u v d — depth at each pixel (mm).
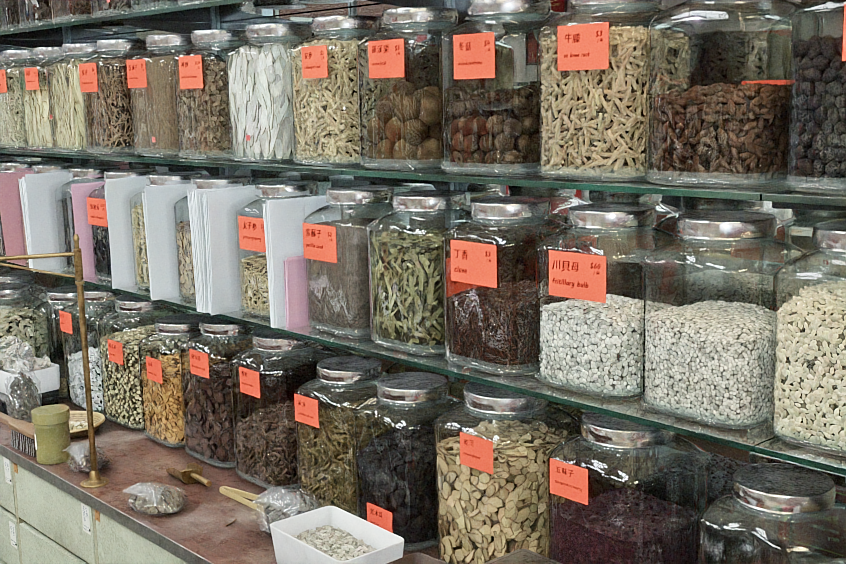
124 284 2952
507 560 1782
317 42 2249
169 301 3165
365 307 2245
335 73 2188
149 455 2902
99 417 3180
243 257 2545
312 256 2304
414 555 2066
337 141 2211
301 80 2259
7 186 3467
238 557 2246
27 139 3402
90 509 2669
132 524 2470
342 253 2235
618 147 1701
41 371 3341
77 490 2674
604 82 1687
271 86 2371
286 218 2371
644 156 1706
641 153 1720
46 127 3231
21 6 3300
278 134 2393
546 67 1786
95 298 3289
